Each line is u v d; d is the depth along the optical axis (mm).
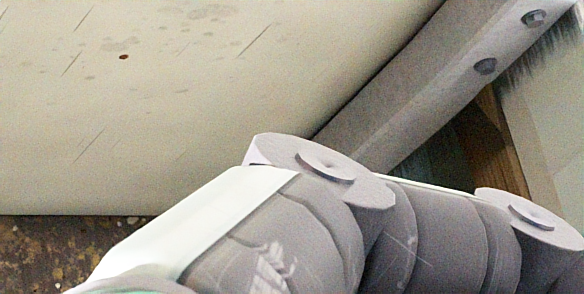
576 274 153
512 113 1091
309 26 1047
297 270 109
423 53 1087
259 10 1002
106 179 1249
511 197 163
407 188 145
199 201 116
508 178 1078
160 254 99
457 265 143
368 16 1054
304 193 125
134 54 1021
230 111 1167
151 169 1251
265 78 1119
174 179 1290
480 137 1118
